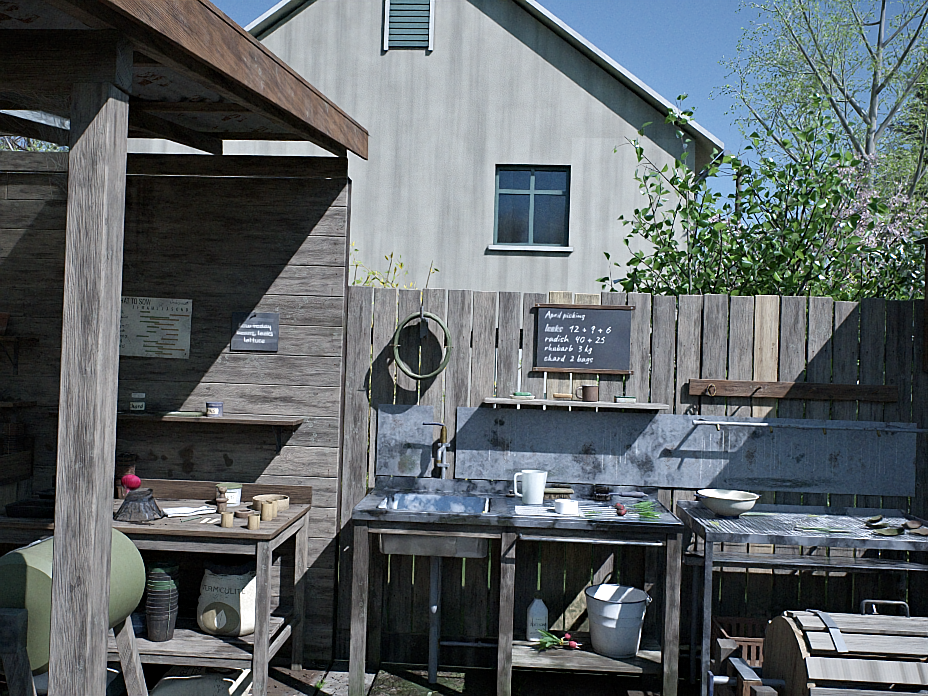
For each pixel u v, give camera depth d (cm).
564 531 338.3
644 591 366.3
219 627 345.2
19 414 405.4
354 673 342.0
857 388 388.2
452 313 402.8
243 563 358.9
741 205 642.1
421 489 398.3
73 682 160.9
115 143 165.3
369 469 404.1
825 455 390.4
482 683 372.8
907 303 390.4
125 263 403.5
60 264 405.5
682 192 588.4
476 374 401.8
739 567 380.2
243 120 361.9
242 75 213.1
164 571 337.0
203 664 328.9
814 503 391.2
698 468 393.8
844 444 390.0
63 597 161.3
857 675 185.6
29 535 334.0
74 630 161.0
